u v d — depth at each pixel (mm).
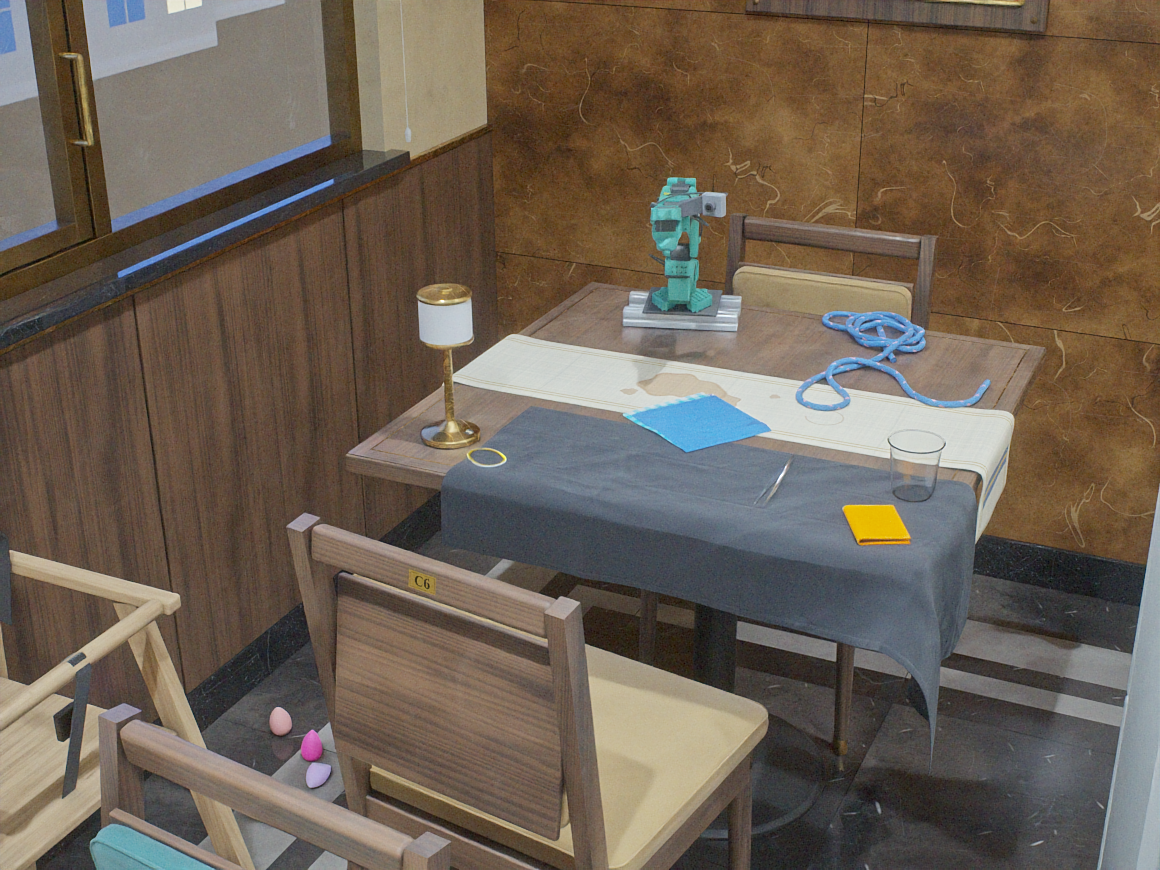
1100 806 2804
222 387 2916
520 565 3638
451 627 1904
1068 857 2678
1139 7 2992
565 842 2001
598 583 3558
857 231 3038
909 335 2797
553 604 1750
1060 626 3368
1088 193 3165
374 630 1976
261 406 3040
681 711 2253
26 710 1861
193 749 1506
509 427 2495
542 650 1834
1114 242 3180
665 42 3433
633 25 3450
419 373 3581
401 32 3293
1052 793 2840
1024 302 3307
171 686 2156
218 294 2858
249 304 2949
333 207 3149
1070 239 3216
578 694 1793
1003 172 3223
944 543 2152
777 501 2254
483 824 2059
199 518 2919
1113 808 2482
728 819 2325
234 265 2886
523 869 2024
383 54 3245
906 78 3236
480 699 1904
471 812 2064
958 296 3365
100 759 1568
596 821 1904
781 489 2288
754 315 2969
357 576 1994
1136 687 2357
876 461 2377
